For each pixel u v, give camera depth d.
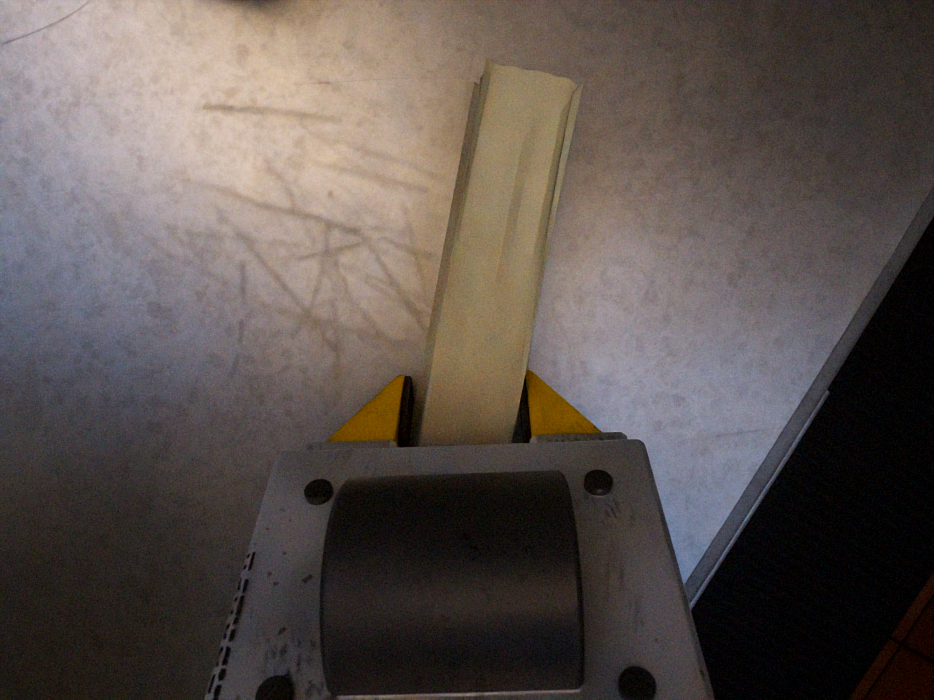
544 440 0.170
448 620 0.103
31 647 0.209
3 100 0.189
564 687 0.105
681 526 0.225
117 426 0.204
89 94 0.192
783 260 0.217
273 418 0.208
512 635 0.103
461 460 0.145
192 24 0.192
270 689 0.106
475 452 0.147
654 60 0.205
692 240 0.213
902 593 1.248
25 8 0.187
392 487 0.119
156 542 0.209
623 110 0.206
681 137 0.209
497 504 0.113
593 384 0.216
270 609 0.119
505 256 0.182
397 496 0.116
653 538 0.128
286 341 0.205
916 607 1.259
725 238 0.214
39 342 0.199
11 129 0.191
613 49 0.204
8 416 0.200
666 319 0.215
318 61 0.196
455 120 0.202
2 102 0.190
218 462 0.208
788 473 1.194
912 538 1.234
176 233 0.198
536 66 0.202
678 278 0.214
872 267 0.220
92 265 0.197
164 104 0.194
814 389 0.224
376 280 0.206
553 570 0.105
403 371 0.210
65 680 0.212
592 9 0.202
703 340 0.217
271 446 0.209
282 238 0.201
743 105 0.209
